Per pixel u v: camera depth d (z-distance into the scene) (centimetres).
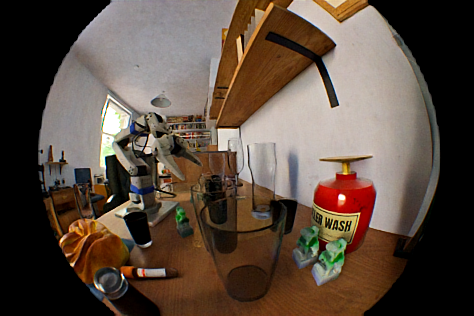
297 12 16.2
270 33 14.1
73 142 60.3
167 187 61.6
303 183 30.2
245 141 74.6
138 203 22.7
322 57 17.8
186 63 161.4
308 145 28.1
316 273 7.0
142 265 8.2
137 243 11.6
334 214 10.6
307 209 26.0
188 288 7.0
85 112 81.7
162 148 20.0
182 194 48.1
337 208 10.4
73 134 58.5
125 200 110.0
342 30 8.9
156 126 21.0
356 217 8.4
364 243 7.9
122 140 22.5
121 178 113.0
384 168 9.8
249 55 21.1
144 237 12.6
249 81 31.9
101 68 72.7
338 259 6.0
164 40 96.3
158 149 20.0
